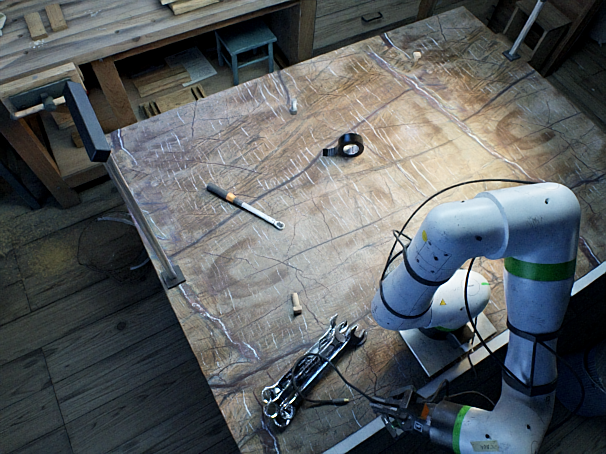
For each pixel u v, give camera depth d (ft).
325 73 5.829
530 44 10.009
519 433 2.575
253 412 3.783
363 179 5.033
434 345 4.125
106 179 7.852
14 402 6.000
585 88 9.761
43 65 5.100
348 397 3.887
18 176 7.052
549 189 2.427
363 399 3.886
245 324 4.151
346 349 4.002
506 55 6.186
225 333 4.099
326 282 4.402
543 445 6.128
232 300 4.256
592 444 6.163
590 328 7.014
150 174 4.901
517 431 2.585
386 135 5.370
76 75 5.197
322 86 5.710
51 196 7.620
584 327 7.017
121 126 6.674
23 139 5.947
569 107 5.809
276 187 4.913
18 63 5.097
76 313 6.660
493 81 5.956
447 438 2.800
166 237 4.539
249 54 8.454
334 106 5.551
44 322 6.563
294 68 5.842
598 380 5.553
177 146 5.109
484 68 6.072
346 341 4.012
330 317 4.231
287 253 4.531
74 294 6.801
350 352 4.080
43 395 6.073
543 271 2.464
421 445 6.052
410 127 5.457
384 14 7.630
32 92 5.033
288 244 4.581
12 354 6.308
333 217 4.768
